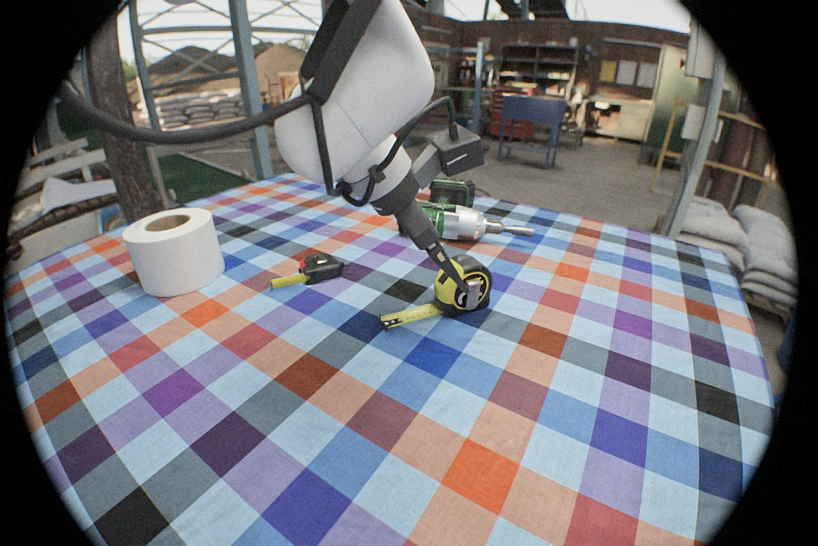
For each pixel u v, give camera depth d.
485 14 8.409
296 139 0.255
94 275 0.635
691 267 0.681
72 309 0.536
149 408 0.376
